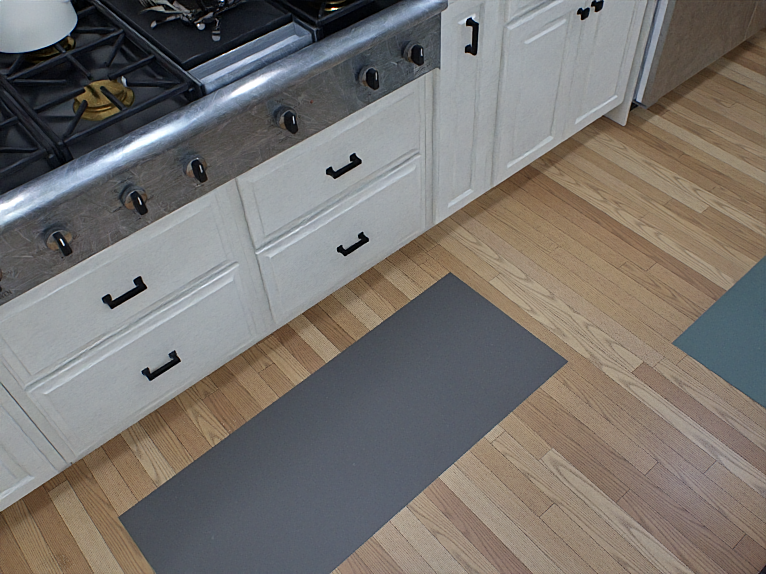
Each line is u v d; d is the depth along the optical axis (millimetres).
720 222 2440
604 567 1736
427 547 1786
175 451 1986
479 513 1835
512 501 1851
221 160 1527
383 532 1815
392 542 1798
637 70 2601
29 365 1556
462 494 1870
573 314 2222
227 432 2016
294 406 2049
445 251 2413
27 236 1329
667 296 2250
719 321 2169
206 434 2015
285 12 1597
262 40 1566
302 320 2256
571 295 2270
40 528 1864
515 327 2190
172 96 1431
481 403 2028
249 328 1988
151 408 1939
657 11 2450
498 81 2121
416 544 1792
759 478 1860
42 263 1384
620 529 1793
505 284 2310
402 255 2411
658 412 1994
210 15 1562
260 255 1849
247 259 1849
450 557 1768
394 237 2194
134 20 1615
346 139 1803
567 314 2223
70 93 1432
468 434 1968
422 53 1686
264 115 1534
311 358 2163
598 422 1983
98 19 1705
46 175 1310
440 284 2312
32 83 1467
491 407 2018
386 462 1927
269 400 2076
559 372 2091
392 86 1743
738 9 2705
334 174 1807
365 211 2024
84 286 1531
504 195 2571
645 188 2561
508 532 1801
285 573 1753
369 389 2074
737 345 2112
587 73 2401
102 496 1912
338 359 2146
